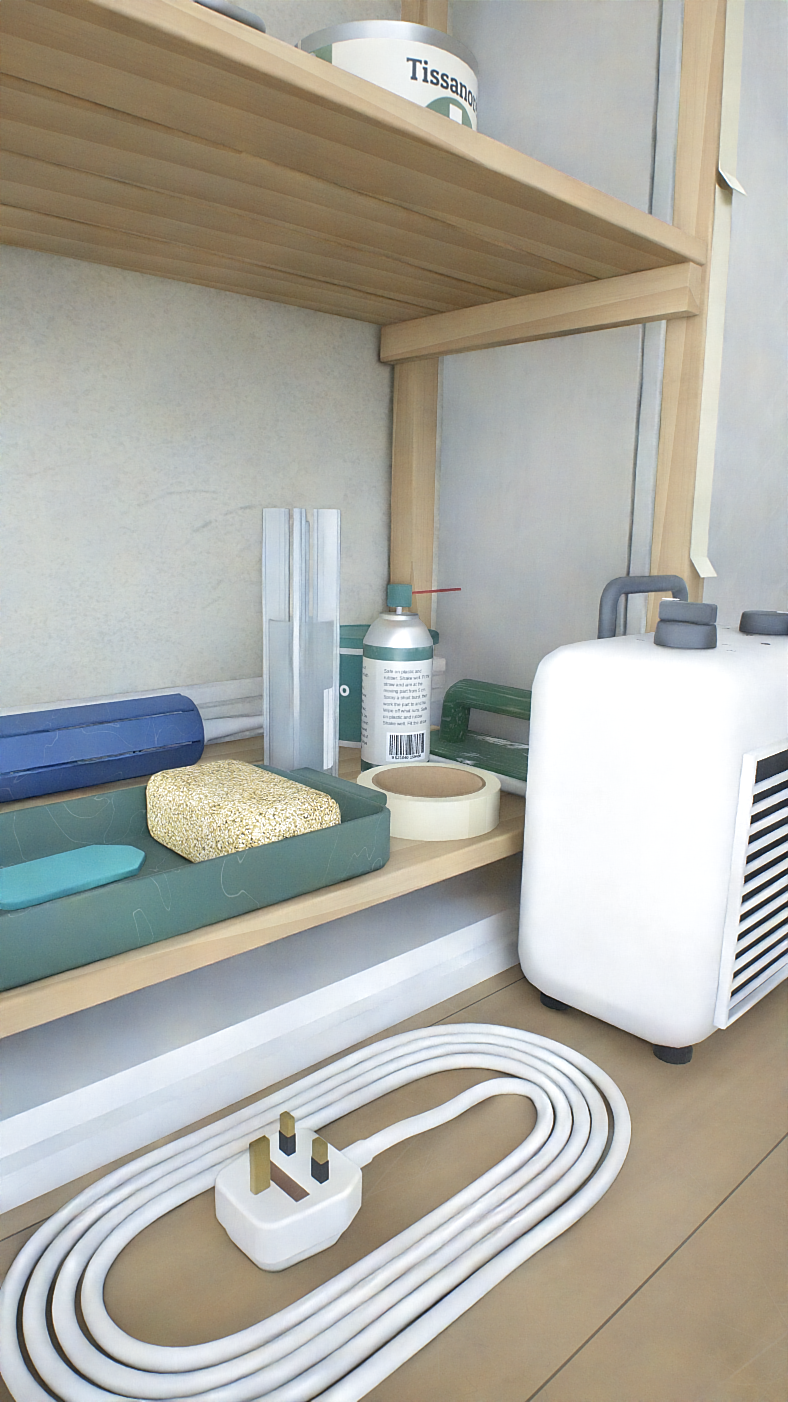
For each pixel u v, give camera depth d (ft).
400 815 1.830
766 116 2.718
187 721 2.226
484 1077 1.575
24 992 1.199
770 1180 1.321
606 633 1.765
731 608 3.037
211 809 1.537
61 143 1.454
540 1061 1.582
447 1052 1.617
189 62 1.190
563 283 2.261
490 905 2.025
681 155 2.074
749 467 2.974
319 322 2.720
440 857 1.739
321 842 1.536
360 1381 0.966
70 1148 1.287
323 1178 1.182
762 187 2.762
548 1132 1.403
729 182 2.015
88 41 1.134
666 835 1.502
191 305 2.422
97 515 2.337
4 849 1.592
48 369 2.188
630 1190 1.301
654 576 1.869
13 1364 0.969
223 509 2.595
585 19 2.529
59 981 1.231
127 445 2.362
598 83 2.528
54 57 1.174
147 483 2.419
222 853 1.506
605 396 2.646
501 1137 1.416
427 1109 1.484
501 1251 1.185
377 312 2.618
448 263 2.113
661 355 2.510
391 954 1.782
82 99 1.309
